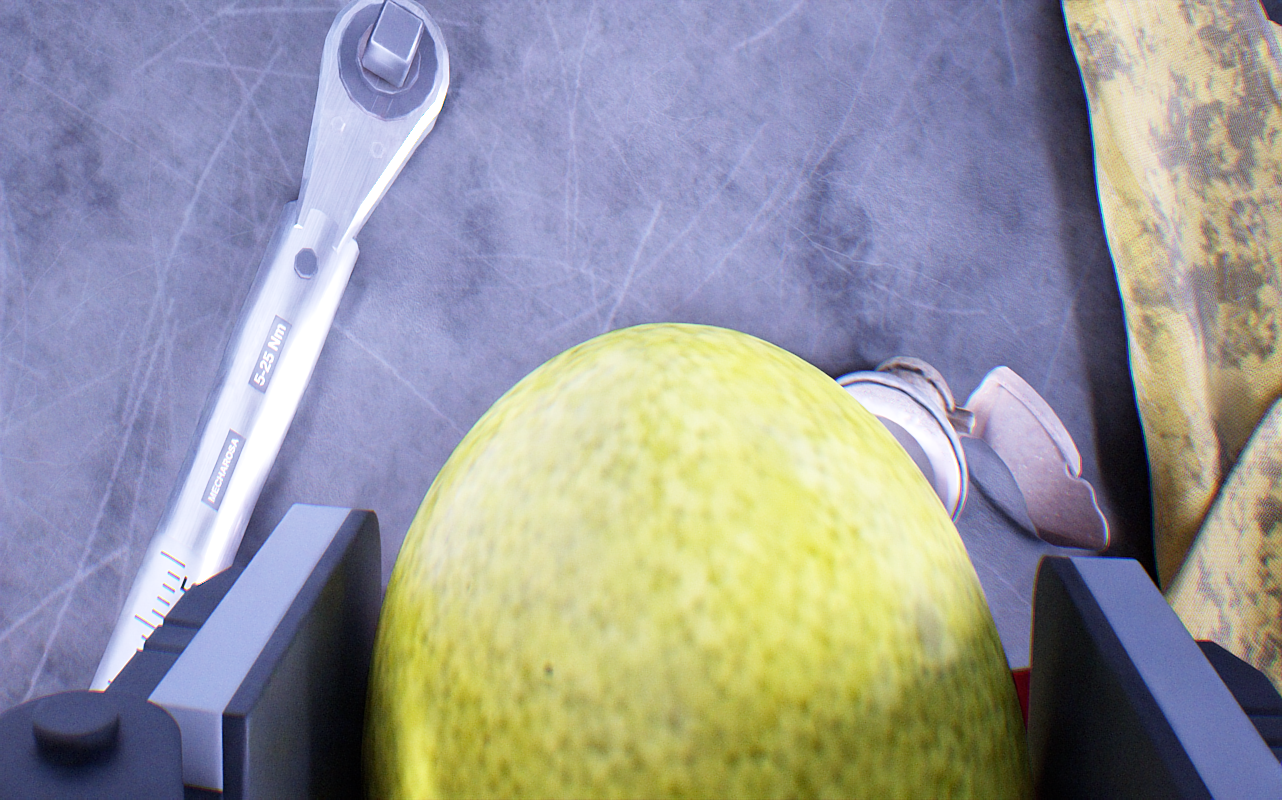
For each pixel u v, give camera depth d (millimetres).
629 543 90
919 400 368
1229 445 409
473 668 93
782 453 93
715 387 96
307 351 377
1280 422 403
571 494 94
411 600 101
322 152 392
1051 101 446
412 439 392
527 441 100
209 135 413
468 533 98
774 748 84
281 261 382
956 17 452
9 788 74
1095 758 88
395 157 395
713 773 84
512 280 409
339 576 106
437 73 404
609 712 86
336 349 397
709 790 84
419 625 99
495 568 95
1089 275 428
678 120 430
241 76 420
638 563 89
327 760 102
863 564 89
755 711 84
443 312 404
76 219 401
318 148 393
